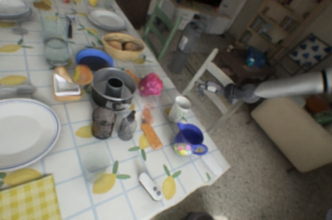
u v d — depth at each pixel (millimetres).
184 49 2194
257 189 1693
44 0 1075
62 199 475
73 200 483
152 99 860
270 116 2014
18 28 825
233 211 1454
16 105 577
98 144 614
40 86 677
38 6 994
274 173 1921
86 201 493
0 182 450
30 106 592
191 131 706
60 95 640
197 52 3178
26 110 584
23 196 446
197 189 1467
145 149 669
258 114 2127
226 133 2057
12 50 739
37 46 806
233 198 1534
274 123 1991
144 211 530
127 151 637
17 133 533
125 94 811
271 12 3797
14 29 813
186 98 782
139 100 823
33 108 593
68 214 459
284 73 3812
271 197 1692
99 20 1134
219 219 1369
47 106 610
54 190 479
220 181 1600
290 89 522
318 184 2072
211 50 3496
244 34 4128
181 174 656
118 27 1142
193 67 2765
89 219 469
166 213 1257
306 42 3269
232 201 1511
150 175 611
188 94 1259
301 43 3476
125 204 524
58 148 556
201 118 2065
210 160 705
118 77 813
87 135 620
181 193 609
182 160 698
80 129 625
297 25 3330
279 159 2106
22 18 862
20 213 424
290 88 521
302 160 1817
